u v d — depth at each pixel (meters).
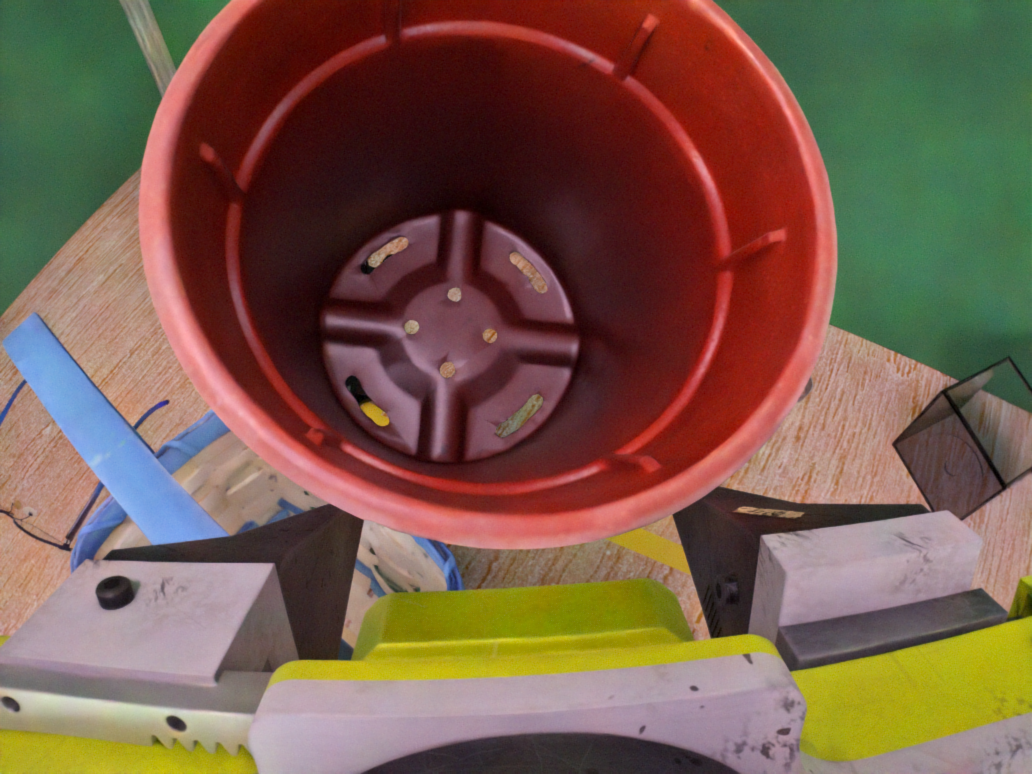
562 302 0.301
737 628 0.110
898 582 0.090
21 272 0.522
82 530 0.285
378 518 0.118
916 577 0.090
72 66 0.481
